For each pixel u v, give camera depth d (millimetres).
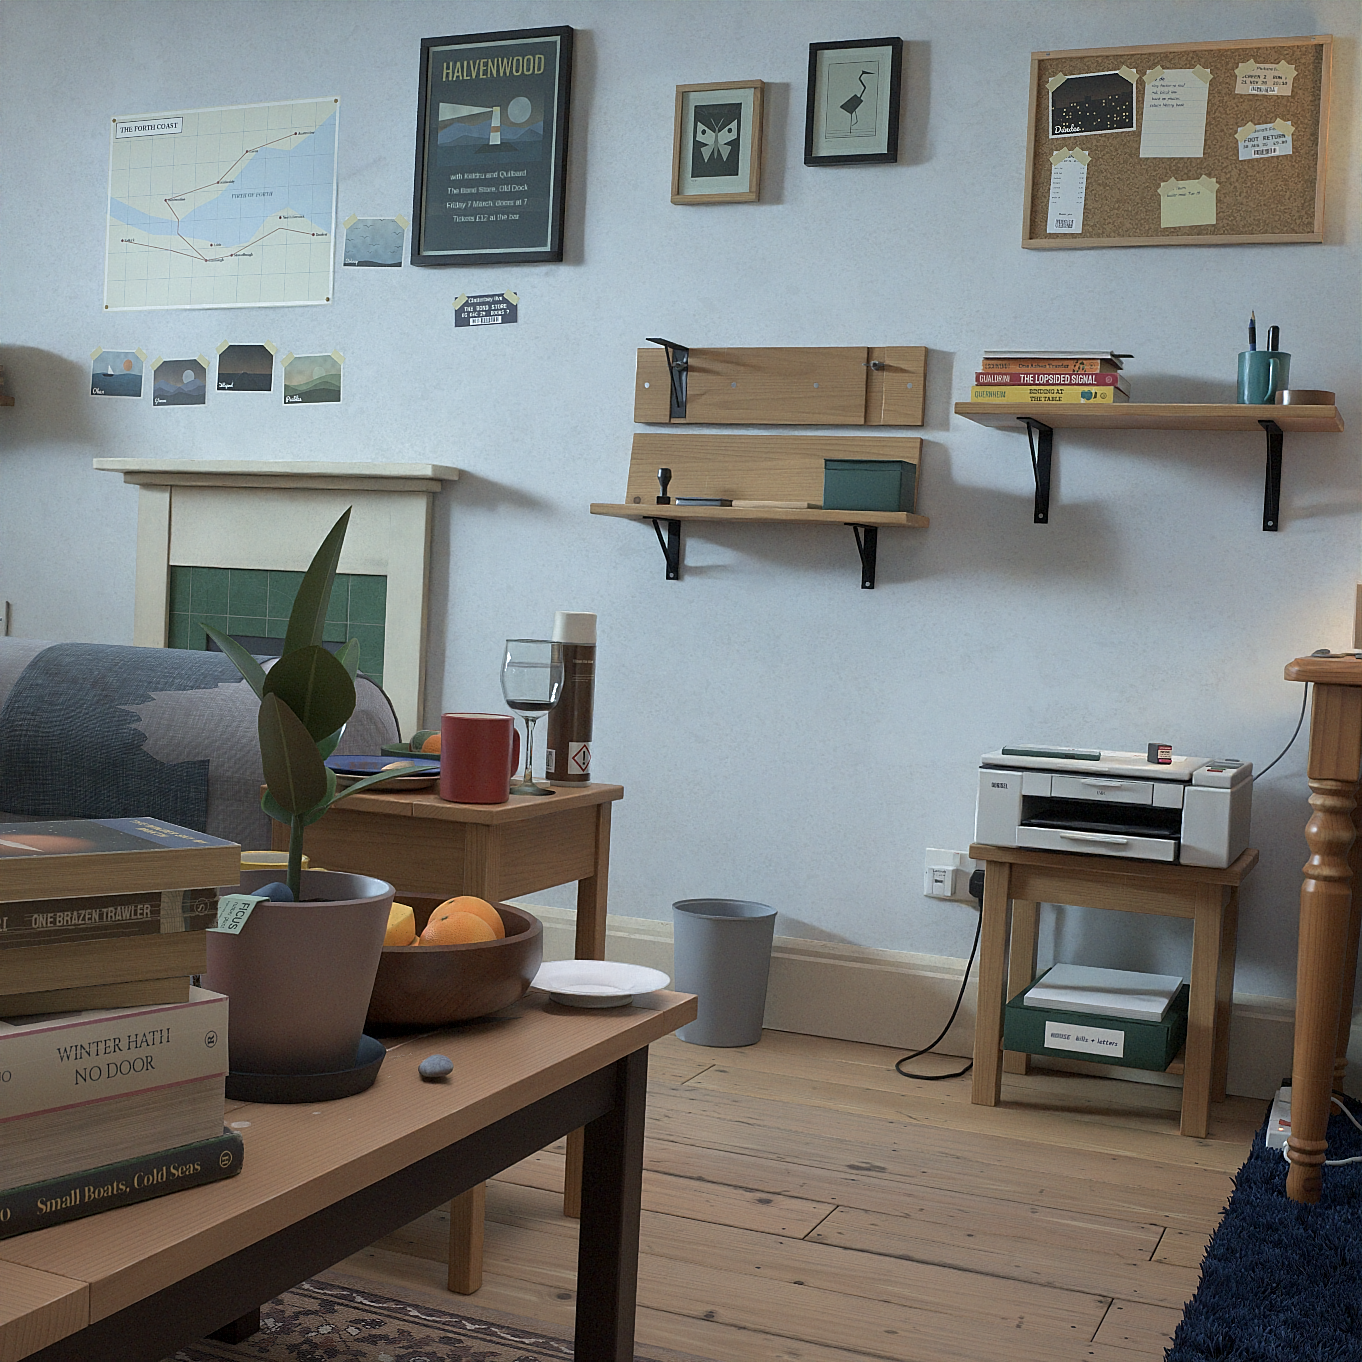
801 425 3312
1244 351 3003
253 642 3790
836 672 3297
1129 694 3092
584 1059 1496
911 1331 1979
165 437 3876
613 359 3457
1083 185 3091
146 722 2273
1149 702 3079
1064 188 3104
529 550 3537
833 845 3307
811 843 3324
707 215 3374
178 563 3845
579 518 3493
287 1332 1875
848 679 3289
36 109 3999
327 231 3702
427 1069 1370
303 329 3731
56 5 3971
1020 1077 3085
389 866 2053
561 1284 2068
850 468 3128
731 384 3342
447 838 2022
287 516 3733
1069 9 3102
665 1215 2316
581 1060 1491
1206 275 3024
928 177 3207
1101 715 3112
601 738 3486
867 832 3281
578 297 3483
